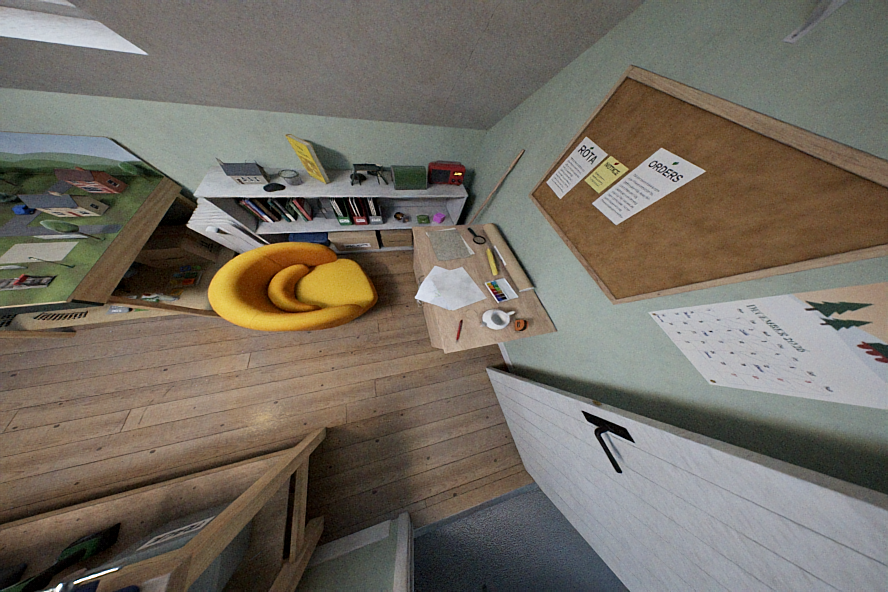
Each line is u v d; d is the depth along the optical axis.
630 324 0.631
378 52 0.605
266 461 0.914
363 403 1.272
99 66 0.642
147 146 0.995
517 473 1.194
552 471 0.912
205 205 1.261
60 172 0.906
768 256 0.369
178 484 0.840
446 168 1.236
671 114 0.455
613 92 0.549
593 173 0.645
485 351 1.573
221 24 0.508
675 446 0.419
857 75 0.282
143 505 0.797
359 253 1.917
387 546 0.891
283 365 1.321
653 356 0.586
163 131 0.947
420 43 0.576
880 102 0.272
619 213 0.593
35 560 0.700
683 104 0.435
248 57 0.616
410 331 1.572
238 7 0.467
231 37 0.545
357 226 1.530
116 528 0.754
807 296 0.346
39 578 0.593
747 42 0.357
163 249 1.225
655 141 0.489
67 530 0.742
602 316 0.717
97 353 1.213
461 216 1.921
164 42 0.557
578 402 0.659
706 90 0.409
